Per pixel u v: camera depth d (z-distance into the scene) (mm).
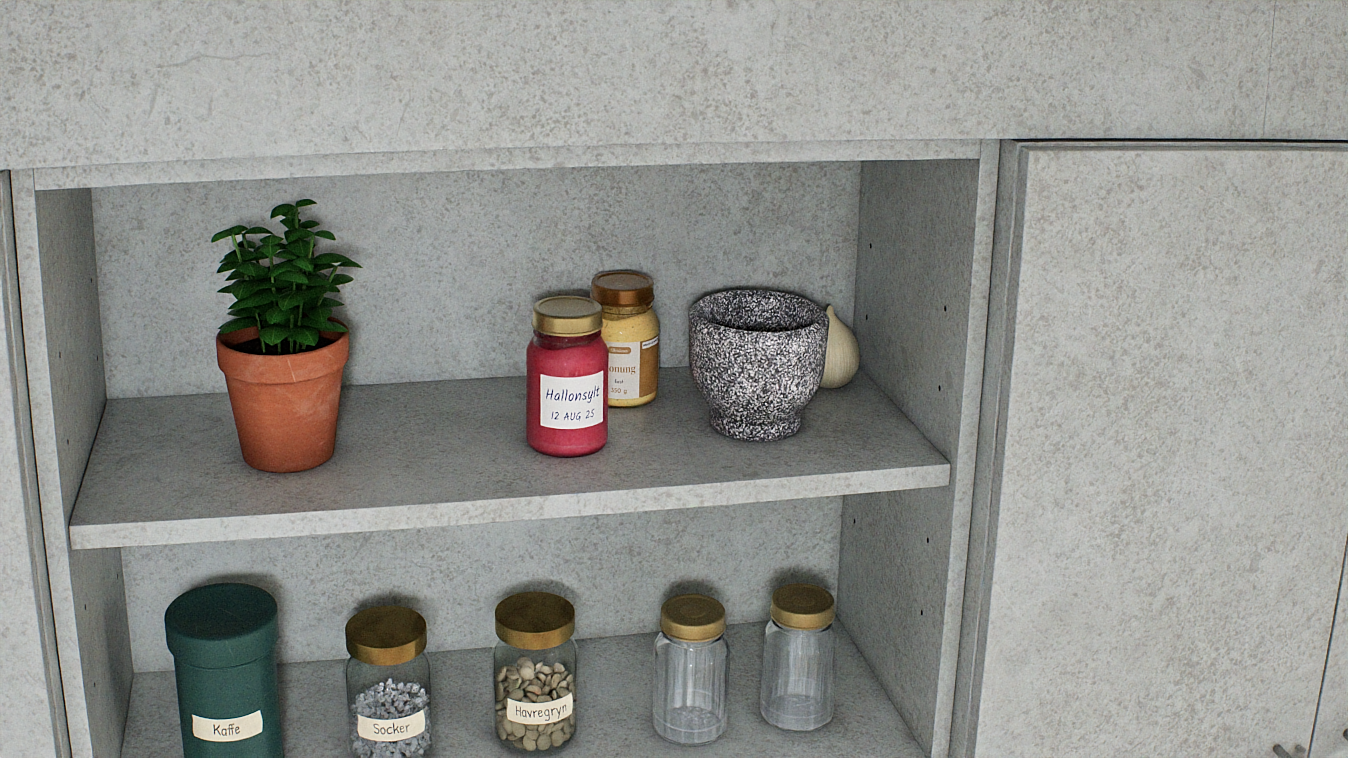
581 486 1269
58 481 1137
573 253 1482
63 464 1157
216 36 1052
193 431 1345
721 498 1288
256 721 1314
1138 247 1249
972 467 1325
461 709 1463
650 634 1609
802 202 1523
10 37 1016
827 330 1359
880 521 1514
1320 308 1312
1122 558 1330
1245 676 1406
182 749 1373
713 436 1375
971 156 1245
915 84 1186
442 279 1458
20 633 1110
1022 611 1319
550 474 1289
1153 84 1236
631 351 1414
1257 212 1269
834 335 1474
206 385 1430
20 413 1086
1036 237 1223
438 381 1479
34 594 1106
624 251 1493
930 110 1195
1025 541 1300
